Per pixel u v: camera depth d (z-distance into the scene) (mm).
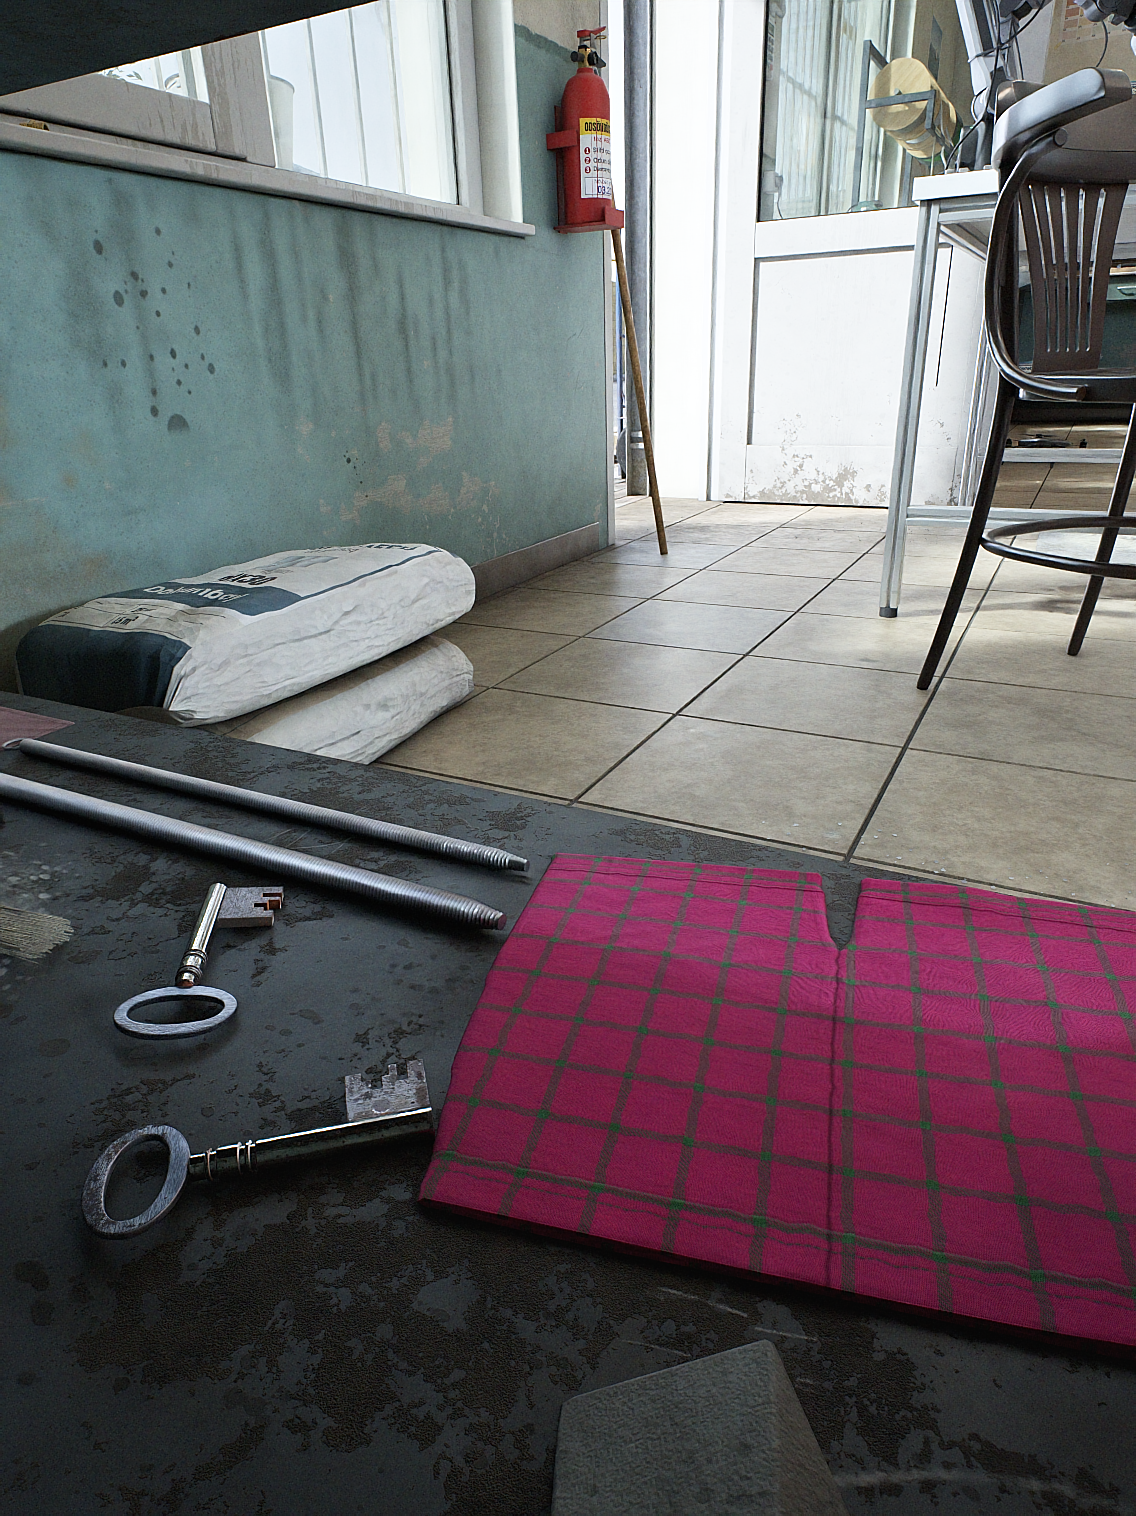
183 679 989
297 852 561
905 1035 409
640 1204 331
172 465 1386
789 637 1786
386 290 1726
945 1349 285
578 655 1724
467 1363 286
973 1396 272
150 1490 256
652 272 3330
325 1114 383
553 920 499
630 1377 280
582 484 2511
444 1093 392
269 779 698
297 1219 336
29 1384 284
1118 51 5609
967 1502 247
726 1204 330
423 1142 367
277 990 460
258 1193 347
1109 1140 351
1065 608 1914
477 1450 263
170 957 489
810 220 2953
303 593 1134
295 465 1599
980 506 1341
